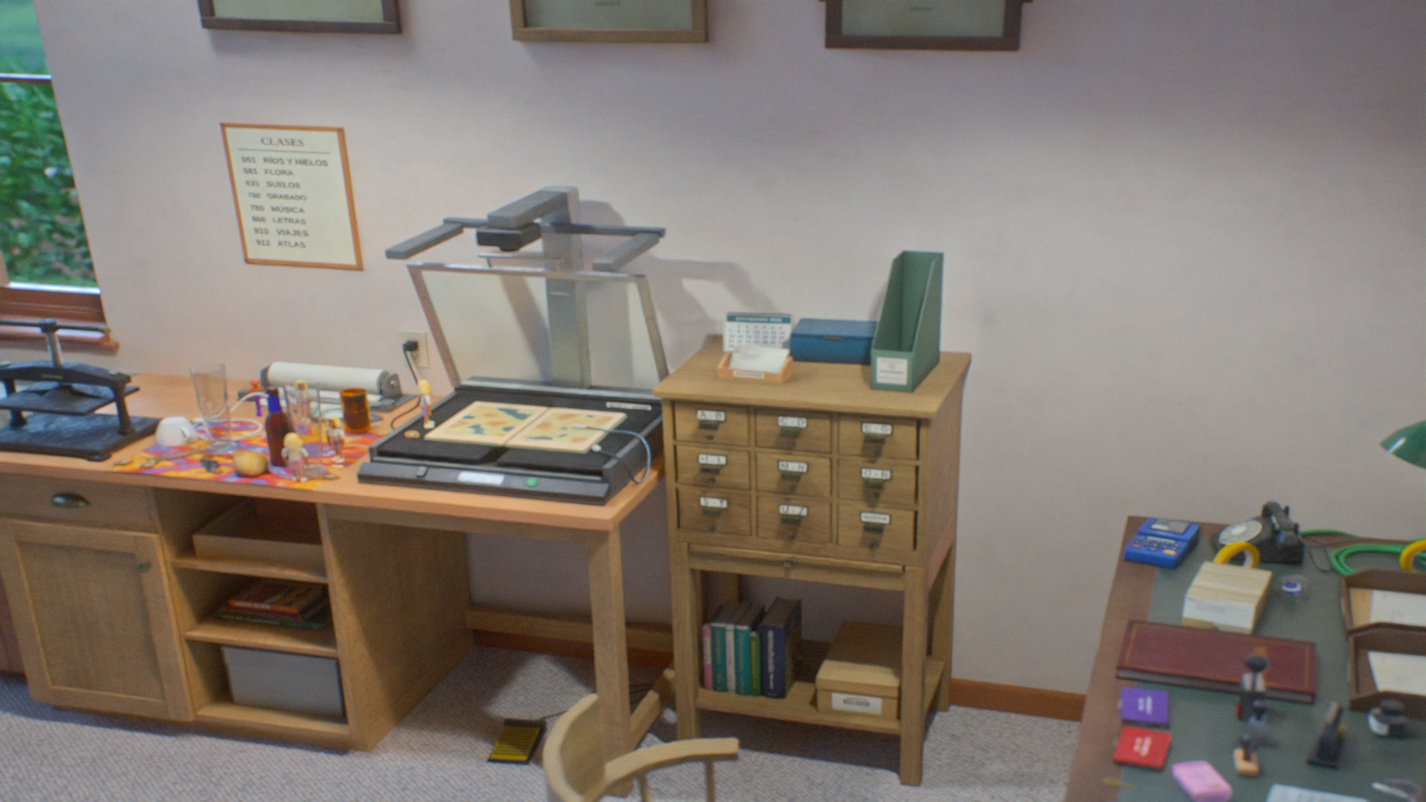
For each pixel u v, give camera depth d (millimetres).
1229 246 3523
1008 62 3488
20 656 4368
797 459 3563
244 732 4146
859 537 3603
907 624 3665
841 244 3773
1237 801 2622
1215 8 3328
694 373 3675
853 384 3575
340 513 3714
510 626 4461
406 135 3977
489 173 3956
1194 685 2972
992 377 3809
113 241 4364
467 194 3999
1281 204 3455
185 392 4339
